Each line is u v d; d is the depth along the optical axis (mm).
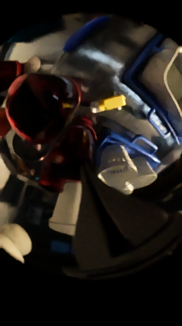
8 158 308
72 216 265
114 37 51
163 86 54
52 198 742
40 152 207
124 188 237
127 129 188
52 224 241
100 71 111
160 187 2962
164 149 220
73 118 180
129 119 171
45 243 1154
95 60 96
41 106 50
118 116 169
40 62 70
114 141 207
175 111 75
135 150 223
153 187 2800
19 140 168
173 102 59
